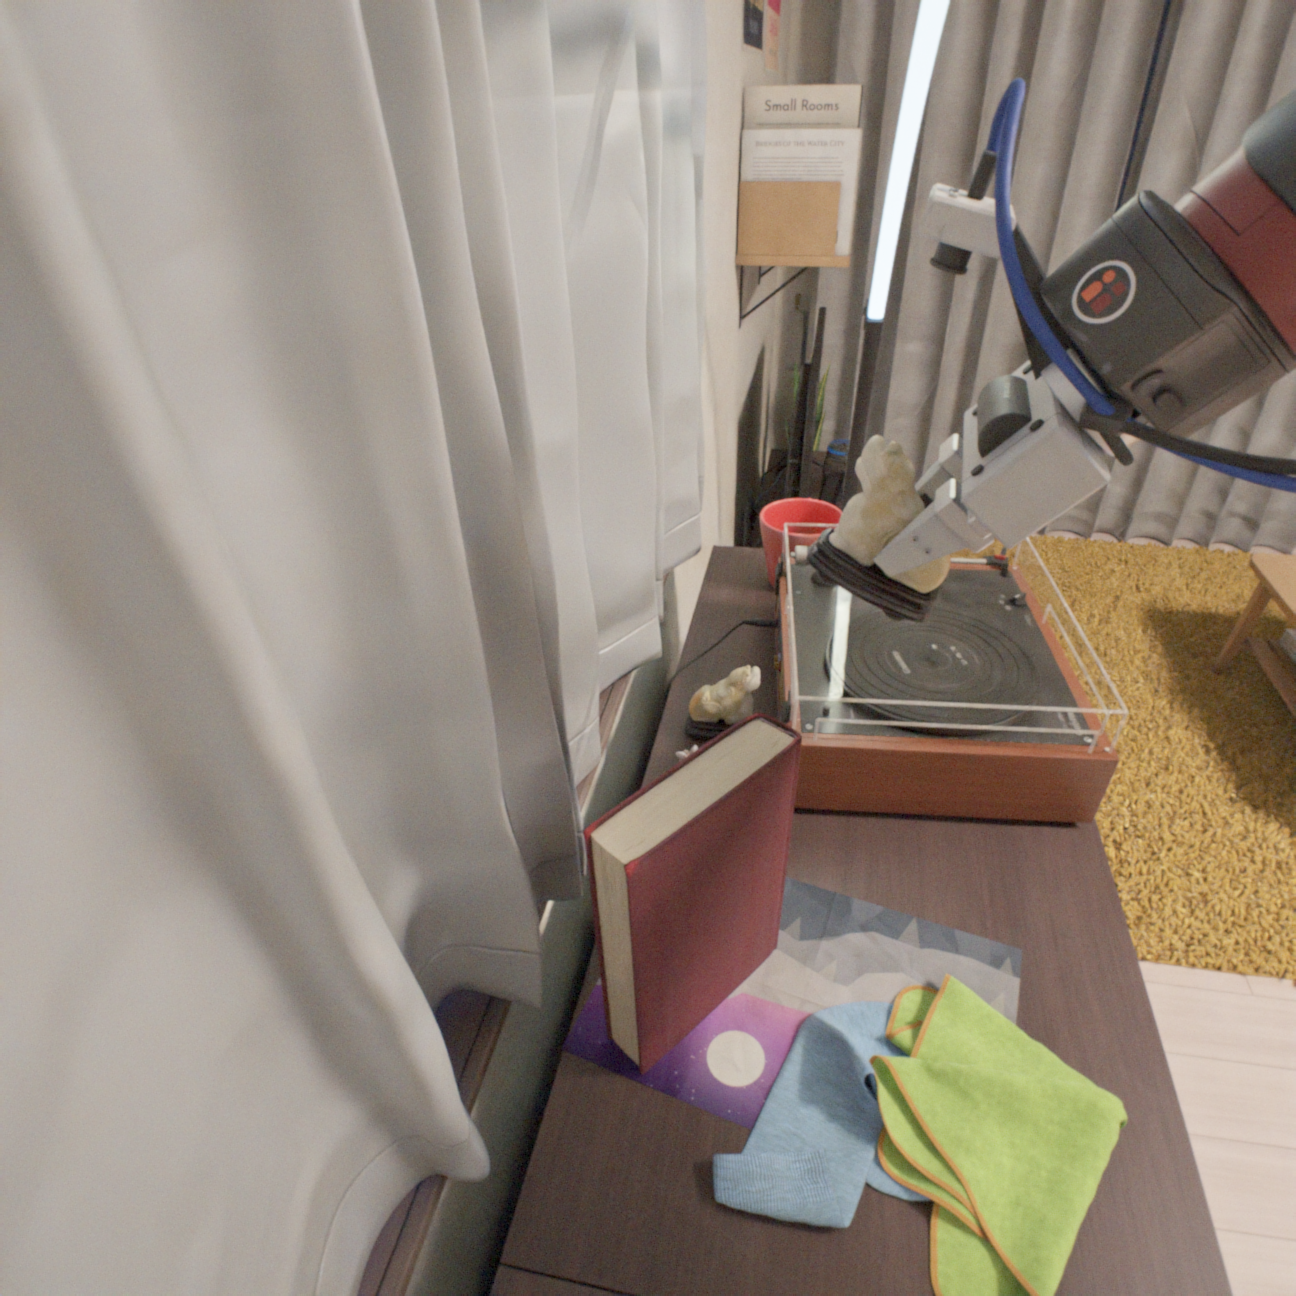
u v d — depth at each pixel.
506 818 0.458
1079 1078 0.528
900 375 2.825
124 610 0.227
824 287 2.701
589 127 0.582
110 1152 0.248
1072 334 0.302
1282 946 1.574
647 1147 0.512
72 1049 0.239
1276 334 0.292
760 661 0.937
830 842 0.715
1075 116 2.276
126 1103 0.260
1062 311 0.305
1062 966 0.608
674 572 1.228
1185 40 2.141
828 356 2.858
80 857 0.254
